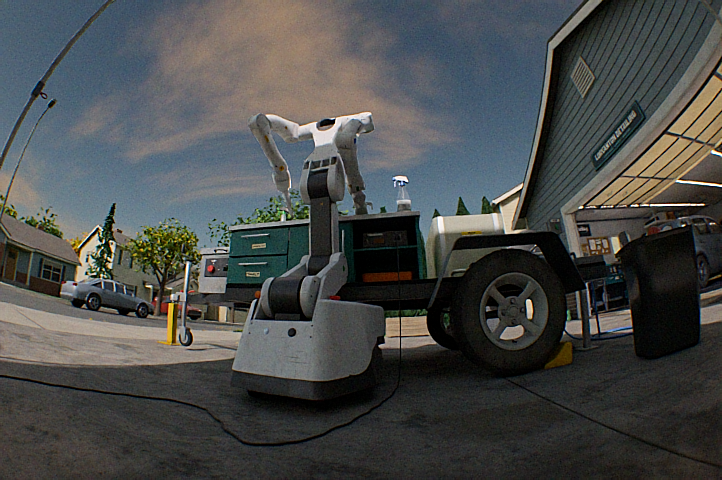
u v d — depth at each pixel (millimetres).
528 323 1116
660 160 2577
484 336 1123
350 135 1320
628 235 5616
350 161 1419
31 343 679
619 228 5724
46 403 305
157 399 660
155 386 795
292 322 898
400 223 1653
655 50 1367
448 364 1651
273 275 1604
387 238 1583
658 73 1482
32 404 258
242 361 854
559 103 4110
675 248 593
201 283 2015
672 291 576
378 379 1002
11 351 445
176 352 1773
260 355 853
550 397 644
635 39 1626
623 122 2455
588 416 420
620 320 2151
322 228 1360
